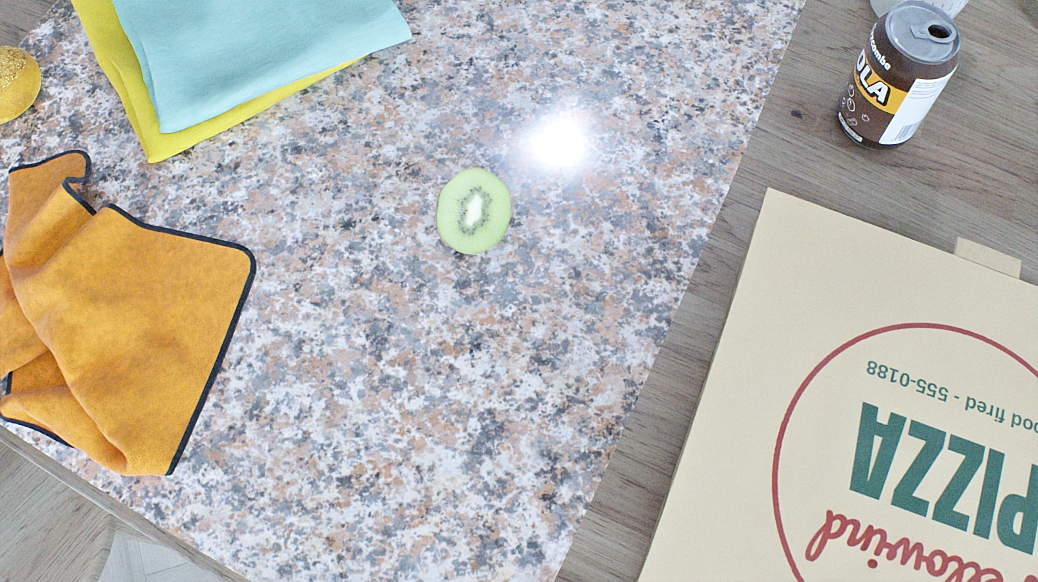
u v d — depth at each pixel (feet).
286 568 1.772
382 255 2.075
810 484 1.682
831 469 1.694
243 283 2.040
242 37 2.303
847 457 1.703
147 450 1.822
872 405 1.747
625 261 2.059
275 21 2.317
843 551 1.624
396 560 1.778
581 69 2.297
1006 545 1.615
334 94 2.275
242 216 2.126
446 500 1.831
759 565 1.619
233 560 1.779
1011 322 1.818
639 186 2.144
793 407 1.750
